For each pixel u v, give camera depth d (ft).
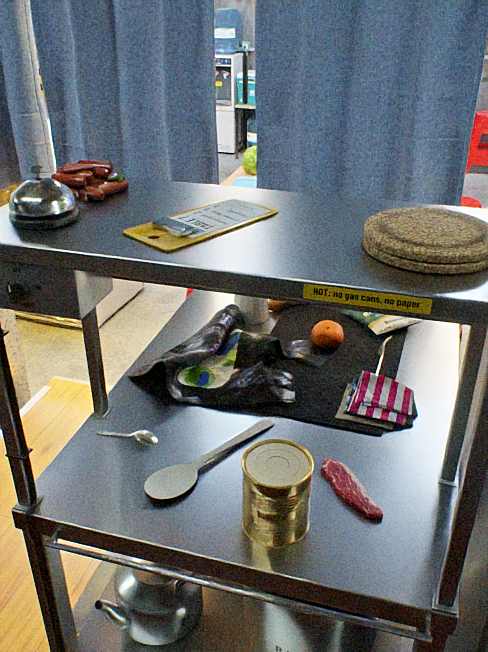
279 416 3.890
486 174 20.243
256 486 2.867
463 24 5.003
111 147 6.310
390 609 2.776
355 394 4.012
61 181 2.860
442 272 2.175
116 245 2.411
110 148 6.314
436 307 2.058
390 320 4.736
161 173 6.286
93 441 3.682
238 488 3.350
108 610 3.583
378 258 2.280
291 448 3.065
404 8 5.054
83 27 5.773
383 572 2.885
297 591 2.892
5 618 5.425
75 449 3.621
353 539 3.052
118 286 11.804
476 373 3.044
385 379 4.062
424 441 3.686
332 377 4.240
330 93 5.519
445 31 5.032
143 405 3.986
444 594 2.688
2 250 2.450
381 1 5.058
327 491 3.332
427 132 5.372
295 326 4.845
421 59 5.084
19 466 3.084
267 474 2.910
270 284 2.190
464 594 3.547
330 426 3.806
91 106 6.111
